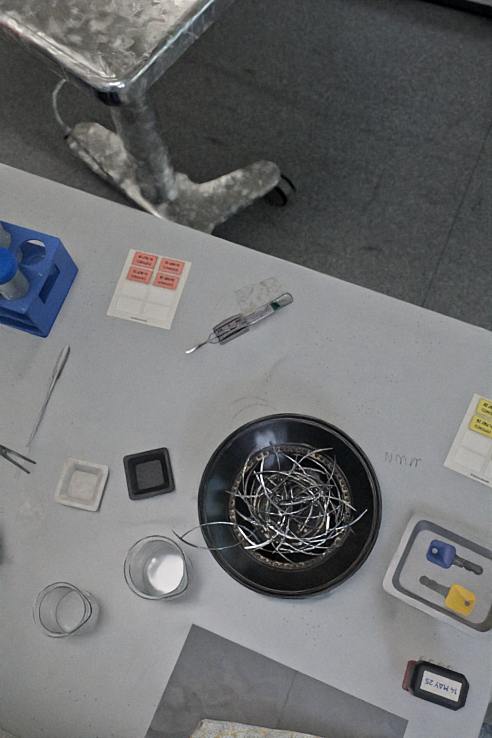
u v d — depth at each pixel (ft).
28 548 2.525
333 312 2.721
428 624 2.359
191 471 2.570
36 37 3.039
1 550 2.529
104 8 3.133
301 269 2.785
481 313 5.821
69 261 2.755
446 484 2.495
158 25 3.084
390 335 2.677
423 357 2.642
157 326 2.750
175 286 2.794
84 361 2.728
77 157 6.201
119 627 2.422
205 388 2.662
